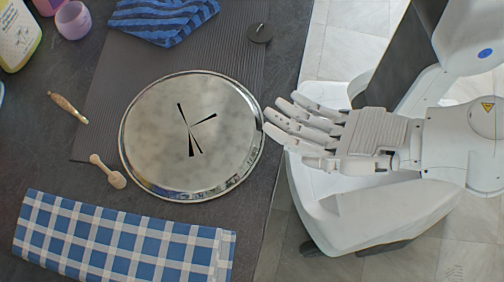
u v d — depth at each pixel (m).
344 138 0.437
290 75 0.631
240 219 0.537
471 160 0.353
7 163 0.573
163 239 0.516
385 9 1.857
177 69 0.633
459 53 0.500
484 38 0.466
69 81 0.635
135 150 0.558
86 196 0.551
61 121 0.603
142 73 0.632
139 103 0.590
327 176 1.194
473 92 1.658
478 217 1.414
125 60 0.644
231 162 0.549
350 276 1.347
